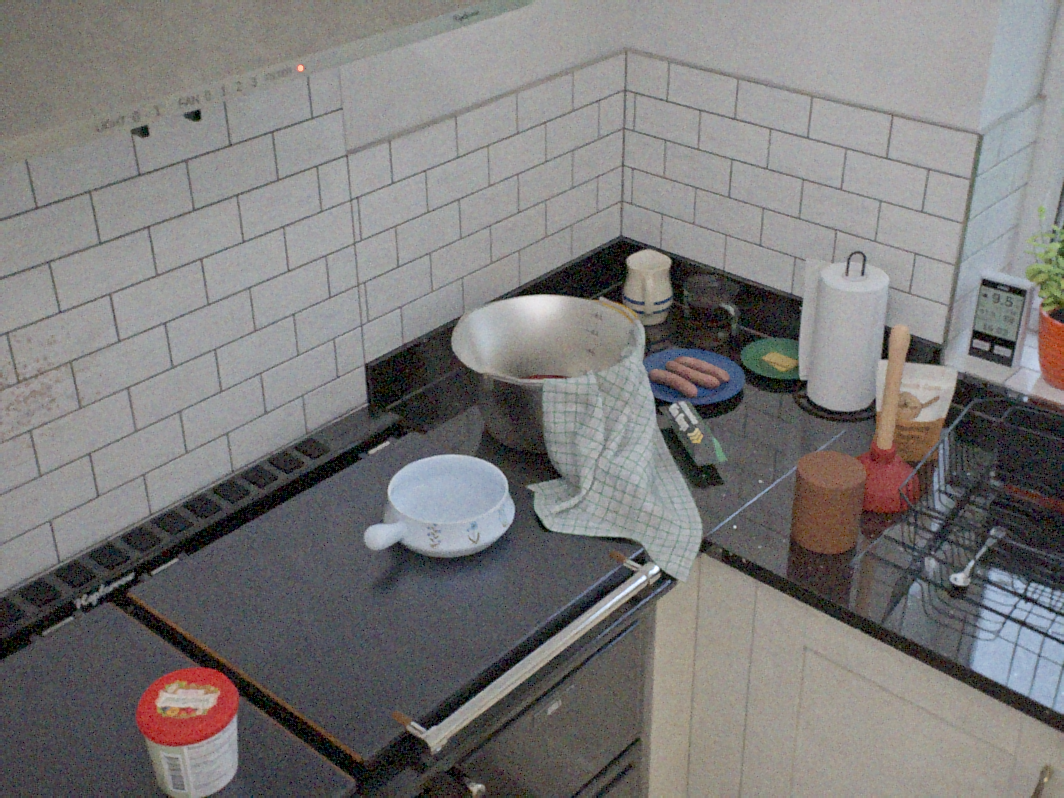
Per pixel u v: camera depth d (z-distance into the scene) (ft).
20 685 6.070
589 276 9.273
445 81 7.733
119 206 6.396
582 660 6.391
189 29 4.792
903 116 7.688
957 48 7.382
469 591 6.550
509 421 7.602
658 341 8.847
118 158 6.311
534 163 8.496
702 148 8.694
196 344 6.994
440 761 5.800
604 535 6.891
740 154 8.517
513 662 6.298
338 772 5.601
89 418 6.668
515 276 8.729
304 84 6.955
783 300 8.684
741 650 7.329
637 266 9.066
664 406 8.021
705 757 7.878
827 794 7.354
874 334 7.854
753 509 7.277
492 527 6.747
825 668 7.001
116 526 7.015
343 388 7.897
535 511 7.049
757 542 7.034
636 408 7.461
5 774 5.642
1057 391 7.911
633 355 7.482
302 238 7.282
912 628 6.476
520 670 6.057
